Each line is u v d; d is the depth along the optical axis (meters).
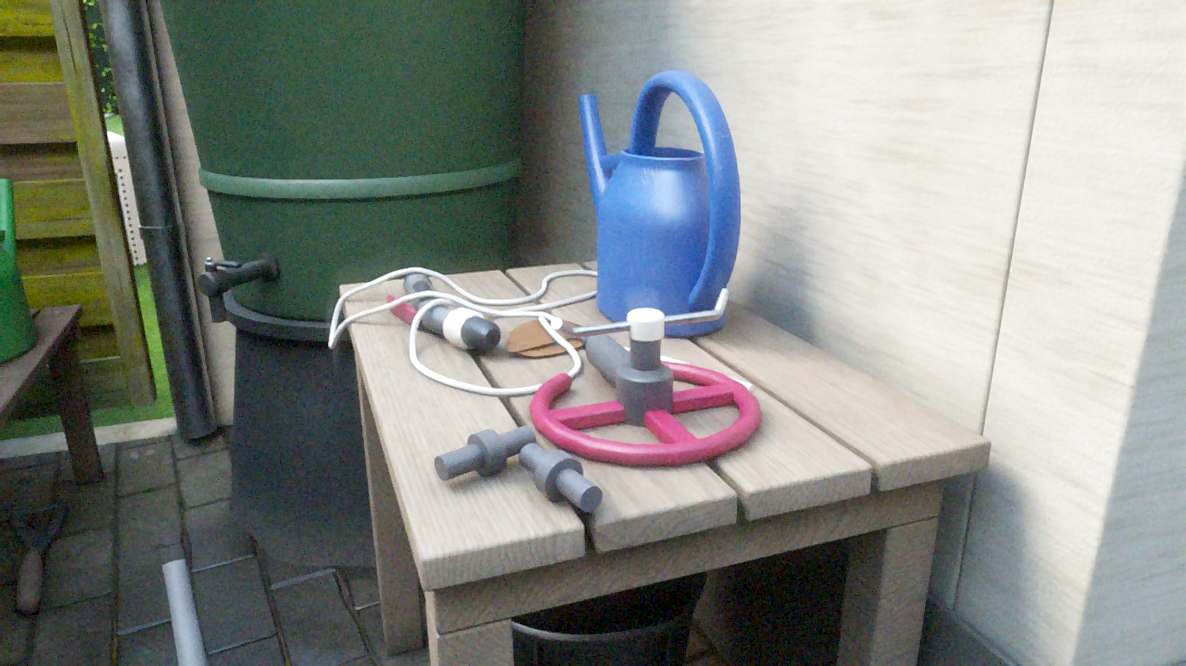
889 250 0.645
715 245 0.671
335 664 1.001
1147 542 0.516
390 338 0.743
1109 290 0.474
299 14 0.953
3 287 1.130
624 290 0.752
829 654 0.781
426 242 1.100
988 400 0.572
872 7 0.632
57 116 1.403
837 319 0.718
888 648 0.607
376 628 1.060
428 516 0.457
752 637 0.923
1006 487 0.562
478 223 1.151
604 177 0.886
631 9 1.047
